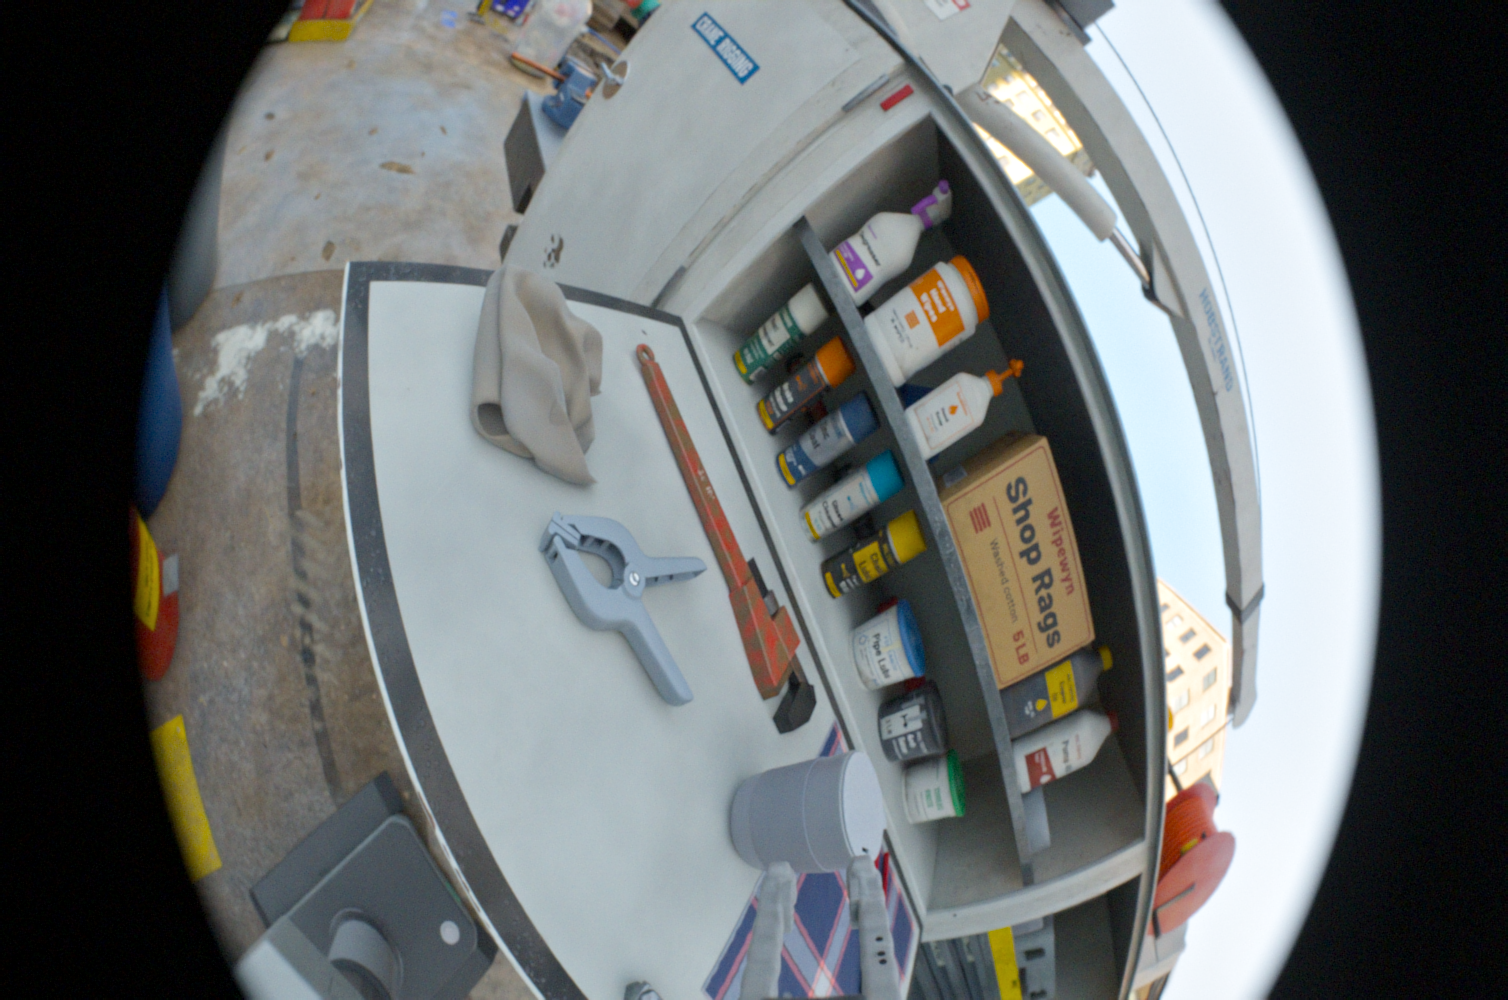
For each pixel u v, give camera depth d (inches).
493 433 10.48
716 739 14.36
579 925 7.42
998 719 20.10
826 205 21.35
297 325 20.46
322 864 11.16
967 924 21.54
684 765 12.67
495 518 9.91
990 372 19.45
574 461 11.98
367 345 6.85
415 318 8.54
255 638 12.84
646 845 10.20
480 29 61.29
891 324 20.71
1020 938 23.91
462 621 8.15
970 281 18.01
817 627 24.30
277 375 17.88
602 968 7.22
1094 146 16.28
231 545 10.90
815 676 22.25
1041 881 19.16
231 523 11.06
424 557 7.65
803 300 23.91
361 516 6.21
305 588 20.43
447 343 9.59
